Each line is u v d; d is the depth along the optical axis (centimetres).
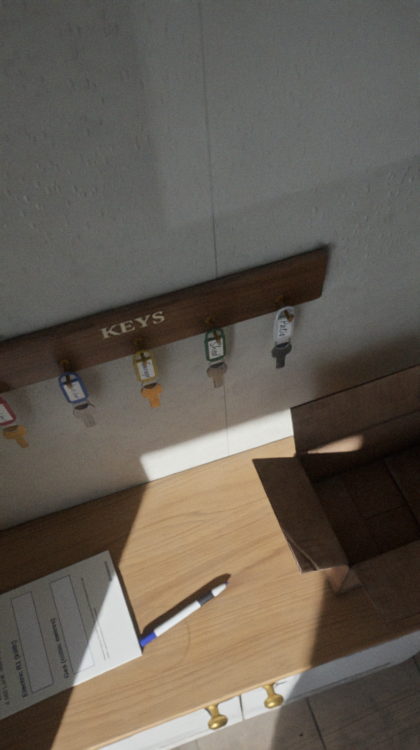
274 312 70.5
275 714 171.8
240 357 76.2
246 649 86.0
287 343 70.8
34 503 92.3
